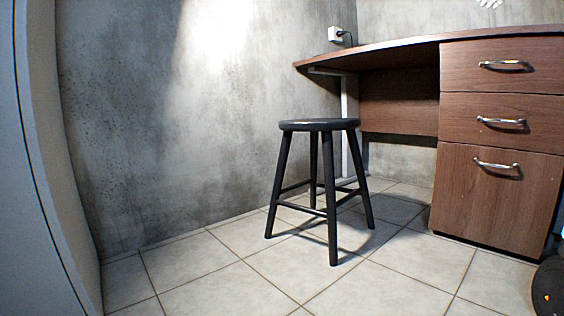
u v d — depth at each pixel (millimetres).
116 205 813
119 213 824
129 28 725
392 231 939
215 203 1093
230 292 656
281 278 712
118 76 741
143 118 830
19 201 339
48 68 477
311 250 855
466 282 597
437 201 828
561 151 491
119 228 831
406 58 994
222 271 753
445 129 755
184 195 990
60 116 602
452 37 643
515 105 568
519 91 550
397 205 1189
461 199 757
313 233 975
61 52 599
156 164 893
